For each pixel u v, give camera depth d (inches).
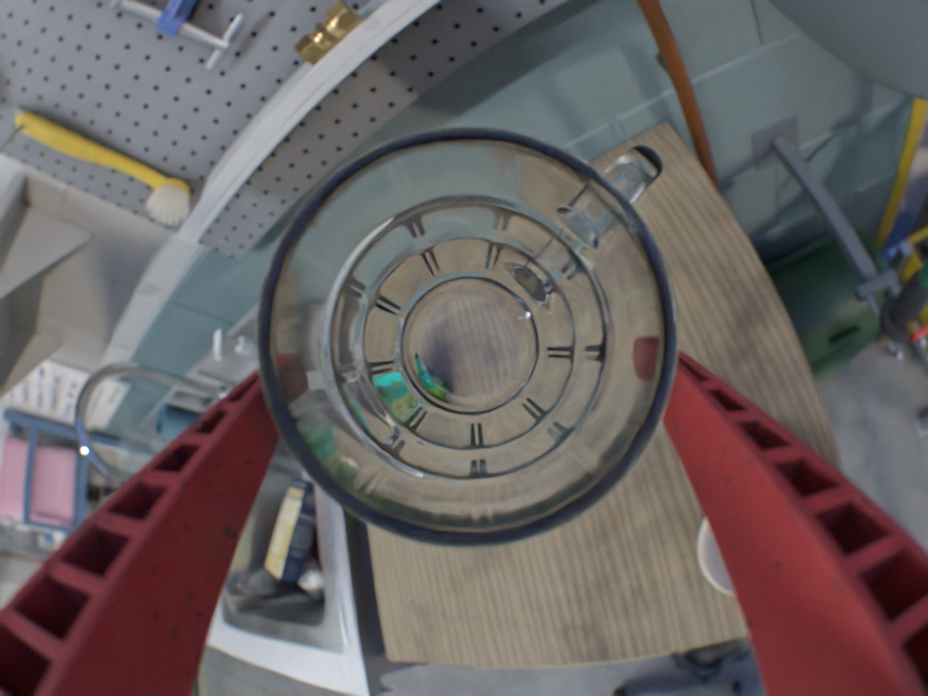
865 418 30.60
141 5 7.77
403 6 8.43
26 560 79.61
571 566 15.07
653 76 15.54
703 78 15.46
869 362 31.53
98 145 11.93
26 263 13.22
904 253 21.98
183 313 25.54
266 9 10.17
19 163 11.43
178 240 19.78
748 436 2.19
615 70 15.29
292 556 28.95
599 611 13.78
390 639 18.87
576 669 41.17
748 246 14.13
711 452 2.50
